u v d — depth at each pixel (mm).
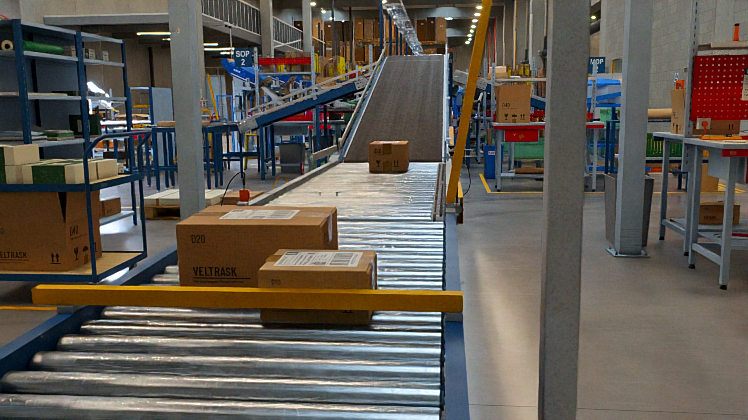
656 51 15601
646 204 5358
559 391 796
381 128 4867
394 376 1019
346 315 1199
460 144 2157
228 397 970
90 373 1018
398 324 1239
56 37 6113
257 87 11356
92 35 5905
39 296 1230
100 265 4193
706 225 5212
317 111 10163
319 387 964
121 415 911
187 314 1287
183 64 5240
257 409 900
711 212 5267
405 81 6223
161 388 983
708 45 4531
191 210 5415
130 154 6649
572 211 762
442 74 6433
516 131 8737
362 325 1196
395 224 2058
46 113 5981
